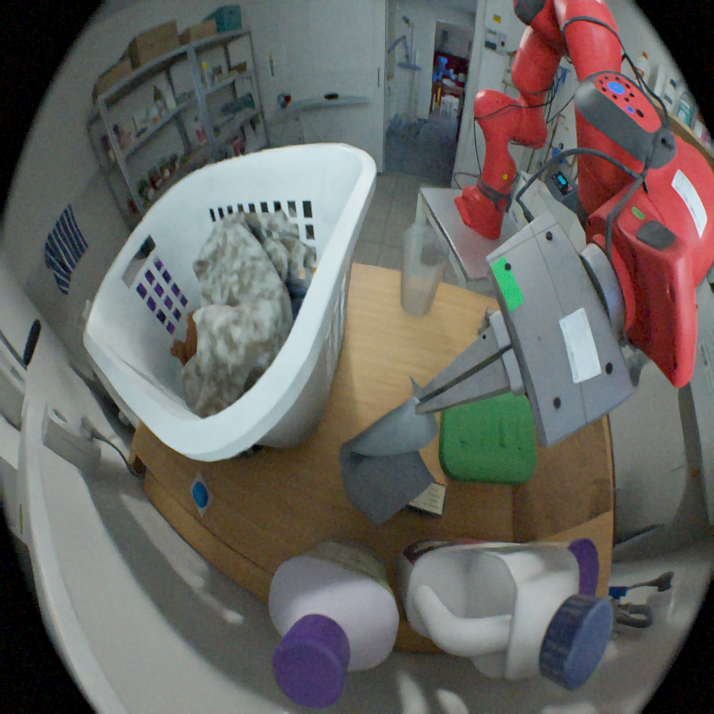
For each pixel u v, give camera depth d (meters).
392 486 0.259
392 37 2.434
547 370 0.120
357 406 0.399
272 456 0.361
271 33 1.300
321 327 0.151
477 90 1.449
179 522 0.292
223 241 0.318
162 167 0.989
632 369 0.540
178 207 0.359
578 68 0.089
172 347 0.379
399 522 0.319
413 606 0.167
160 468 0.330
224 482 0.336
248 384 0.273
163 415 0.119
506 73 1.206
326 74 1.726
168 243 0.368
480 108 0.401
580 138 0.096
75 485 0.095
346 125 2.189
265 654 0.149
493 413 0.305
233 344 0.225
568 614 0.052
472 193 0.640
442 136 3.583
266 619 0.218
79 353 0.639
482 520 0.311
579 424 0.096
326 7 1.095
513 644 0.072
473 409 0.309
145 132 0.635
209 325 0.224
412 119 3.148
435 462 0.357
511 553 0.132
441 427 0.311
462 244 0.638
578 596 0.058
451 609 0.161
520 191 0.162
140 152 0.812
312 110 2.074
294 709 0.090
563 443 0.349
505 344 0.153
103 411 0.464
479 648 0.082
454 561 0.184
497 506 0.318
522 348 0.137
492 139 0.451
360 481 0.266
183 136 1.186
